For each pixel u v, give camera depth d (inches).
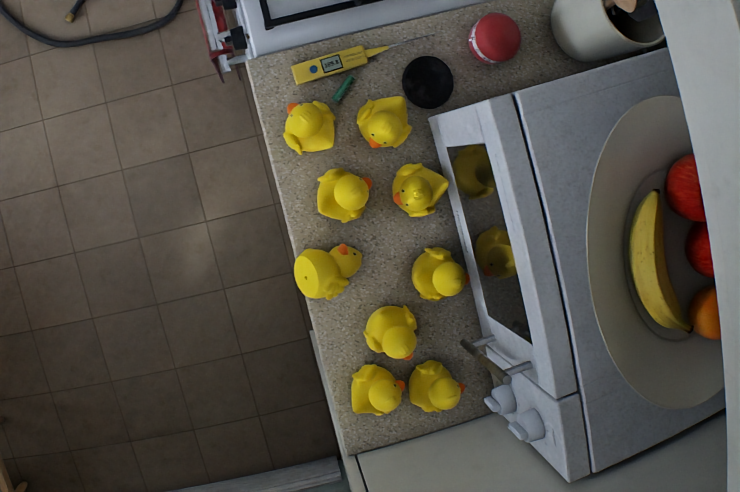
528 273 24.05
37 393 68.50
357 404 31.43
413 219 33.98
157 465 67.99
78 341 68.87
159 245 69.48
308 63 33.92
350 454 33.24
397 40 34.54
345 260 32.11
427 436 33.12
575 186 23.87
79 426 68.27
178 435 68.22
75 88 70.50
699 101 15.44
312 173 34.14
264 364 68.69
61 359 68.75
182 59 70.63
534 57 34.47
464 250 32.87
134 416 68.35
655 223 22.06
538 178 23.94
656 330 23.16
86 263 69.38
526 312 25.19
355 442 33.27
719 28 13.83
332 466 65.44
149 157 70.03
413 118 34.29
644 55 24.20
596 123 24.01
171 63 70.61
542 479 24.87
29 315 69.04
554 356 23.55
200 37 70.77
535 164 23.96
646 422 23.25
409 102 34.34
